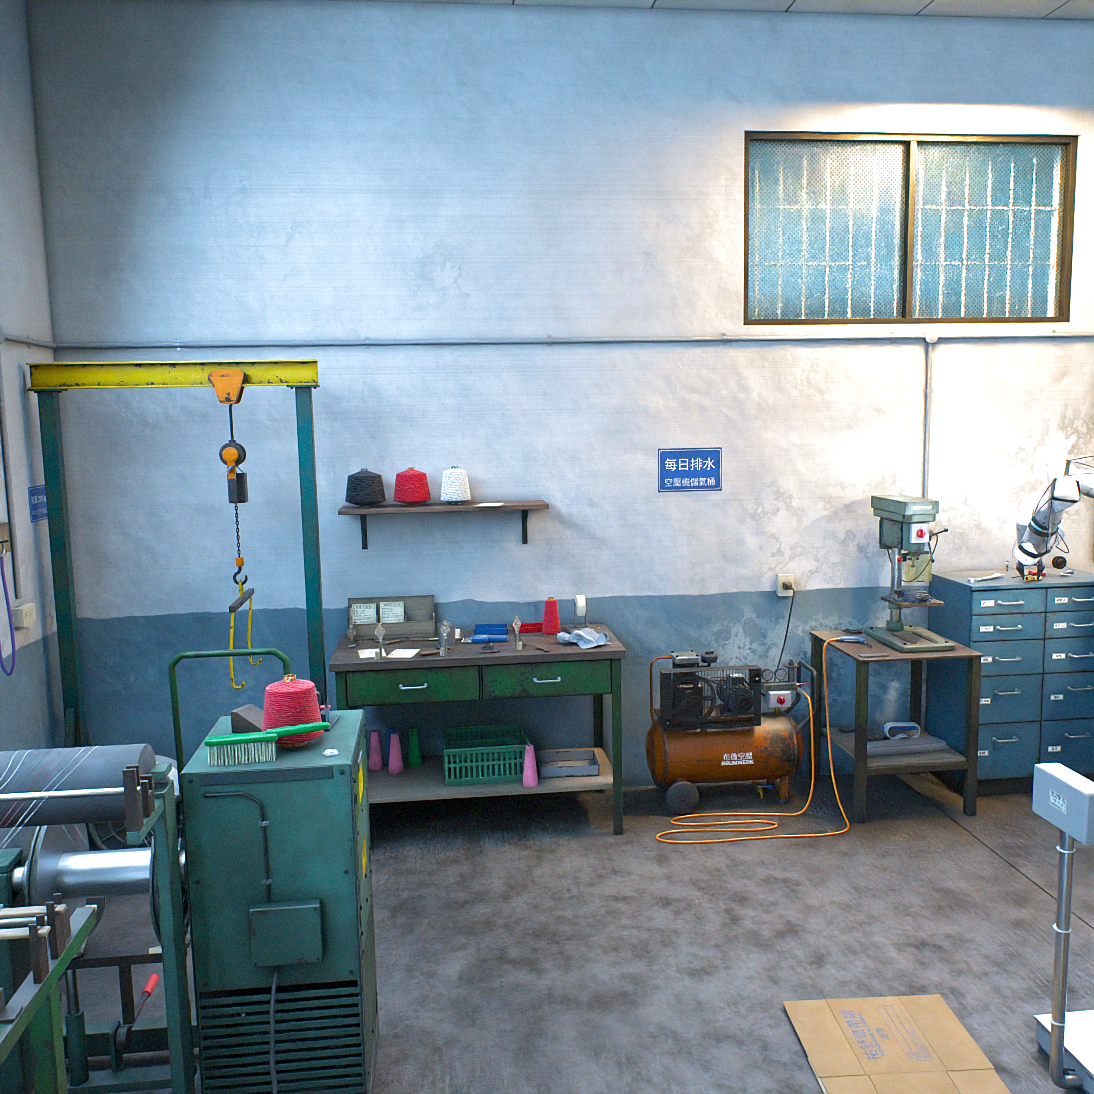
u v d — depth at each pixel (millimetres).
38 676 4018
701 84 4469
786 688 4618
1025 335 4766
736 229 4568
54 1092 1586
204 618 4512
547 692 4167
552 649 4207
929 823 4346
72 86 4177
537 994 3119
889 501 4537
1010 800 4583
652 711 4595
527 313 4507
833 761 4949
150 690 4525
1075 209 4754
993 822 4344
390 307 4436
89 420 4350
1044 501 4048
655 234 4529
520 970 3256
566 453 4607
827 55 4517
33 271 4107
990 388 4801
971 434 4819
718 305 4602
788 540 4781
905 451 4792
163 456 4404
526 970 3255
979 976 3172
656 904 3676
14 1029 1435
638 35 4412
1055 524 4093
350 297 4411
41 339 4167
